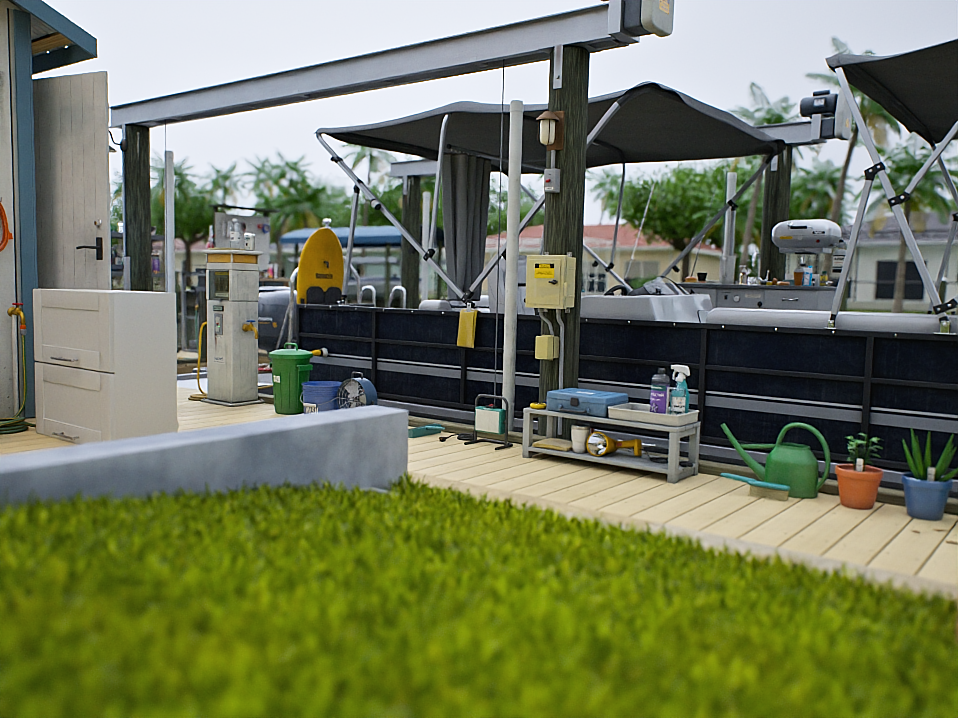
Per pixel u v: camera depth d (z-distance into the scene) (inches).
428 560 77.47
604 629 60.27
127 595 55.62
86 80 189.30
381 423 123.97
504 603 65.36
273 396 209.97
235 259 217.34
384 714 42.36
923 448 156.19
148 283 280.76
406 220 382.65
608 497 132.40
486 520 97.23
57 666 45.15
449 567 75.45
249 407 217.99
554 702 44.83
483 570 75.02
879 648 62.24
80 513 81.67
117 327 155.68
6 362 188.94
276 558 71.27
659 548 90.02
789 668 56.77
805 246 256.83
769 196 282.37
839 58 162.81
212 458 101.09
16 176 187.78
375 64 207.50
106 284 191.11
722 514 124.02
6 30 184.11
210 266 221.44
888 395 159.30
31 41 201.29
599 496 132.90
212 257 221.08
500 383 214.80
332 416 120.32
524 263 234.58
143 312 159.48
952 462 153.44
